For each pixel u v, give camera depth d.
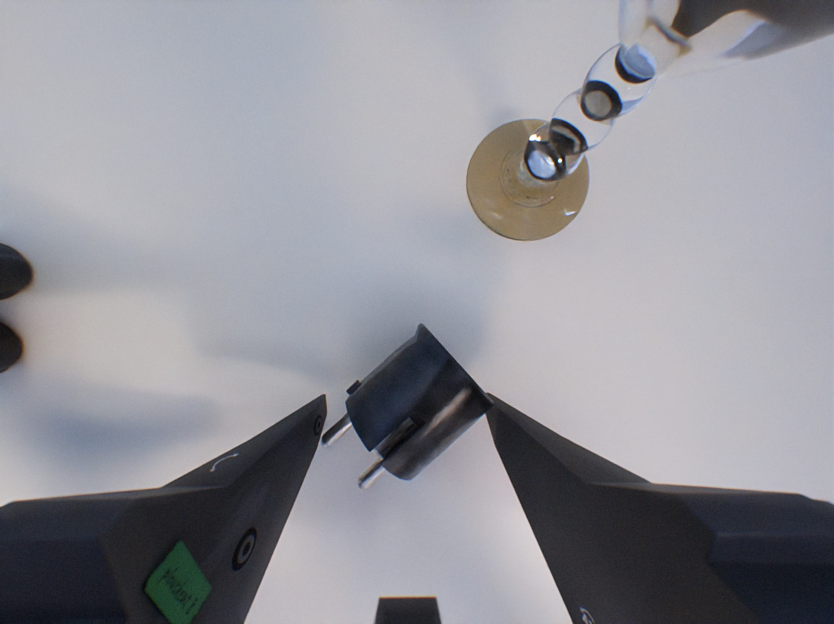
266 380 0.135
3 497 0.137
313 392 0.135
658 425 0.132
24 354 0.137
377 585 0.134
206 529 0.056
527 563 0.133
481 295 0.134
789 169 0.132
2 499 0.137
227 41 0.137
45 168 0.138
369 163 0.135
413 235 0.135
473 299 0.134
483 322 0.134
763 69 0.132
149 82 0.137
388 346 0.134
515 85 0.134
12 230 0.138
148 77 0.137
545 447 0.076
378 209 0.135
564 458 0.071
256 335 0.135
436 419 0.089
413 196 0.135
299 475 0.093
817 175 0.132
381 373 0.099
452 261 0.134
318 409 0.108
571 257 0.133
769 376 0.131
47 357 0.137
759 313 0.132
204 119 0.137
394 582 0.134
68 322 0.137
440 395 0.088
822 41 0.132
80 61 0.138
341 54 0.136
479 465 0.133
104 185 0.137
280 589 0.135
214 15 0.137
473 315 0.134
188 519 0.052
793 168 0.132
